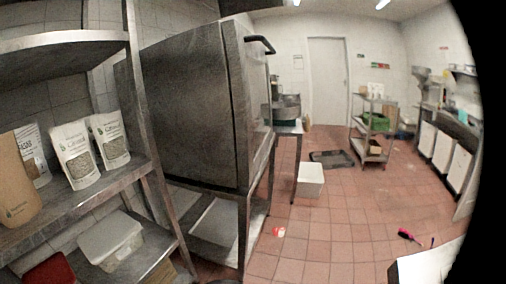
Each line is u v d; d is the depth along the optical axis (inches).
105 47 15.37
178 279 29.21
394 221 23.77
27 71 10.86
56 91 20.18
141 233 26.59
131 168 18.43
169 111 23.13
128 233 21.34
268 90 31.55
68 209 11.12
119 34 14.55
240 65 16.15
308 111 129.02
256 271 32.39
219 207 50.37
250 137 19.40
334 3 68.21
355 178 53.39
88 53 15.19
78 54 14.14
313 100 126.98
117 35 14.37
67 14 18.30
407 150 50.28
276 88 92.89
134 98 18.20
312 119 132.72
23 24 11.64
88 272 16.78
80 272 16.33
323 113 125.07
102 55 18.00
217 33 15.88
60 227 9.87
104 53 17.45
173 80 21.00
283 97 120.18
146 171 19.34
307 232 39.39
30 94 16.12
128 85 26.27
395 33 52.08
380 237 23.16
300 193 54.79
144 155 21.86
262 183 70.04
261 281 29.11
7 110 12.76
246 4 60.83
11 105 13.32
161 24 39.16
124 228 22.31
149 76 23.02
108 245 18.67
